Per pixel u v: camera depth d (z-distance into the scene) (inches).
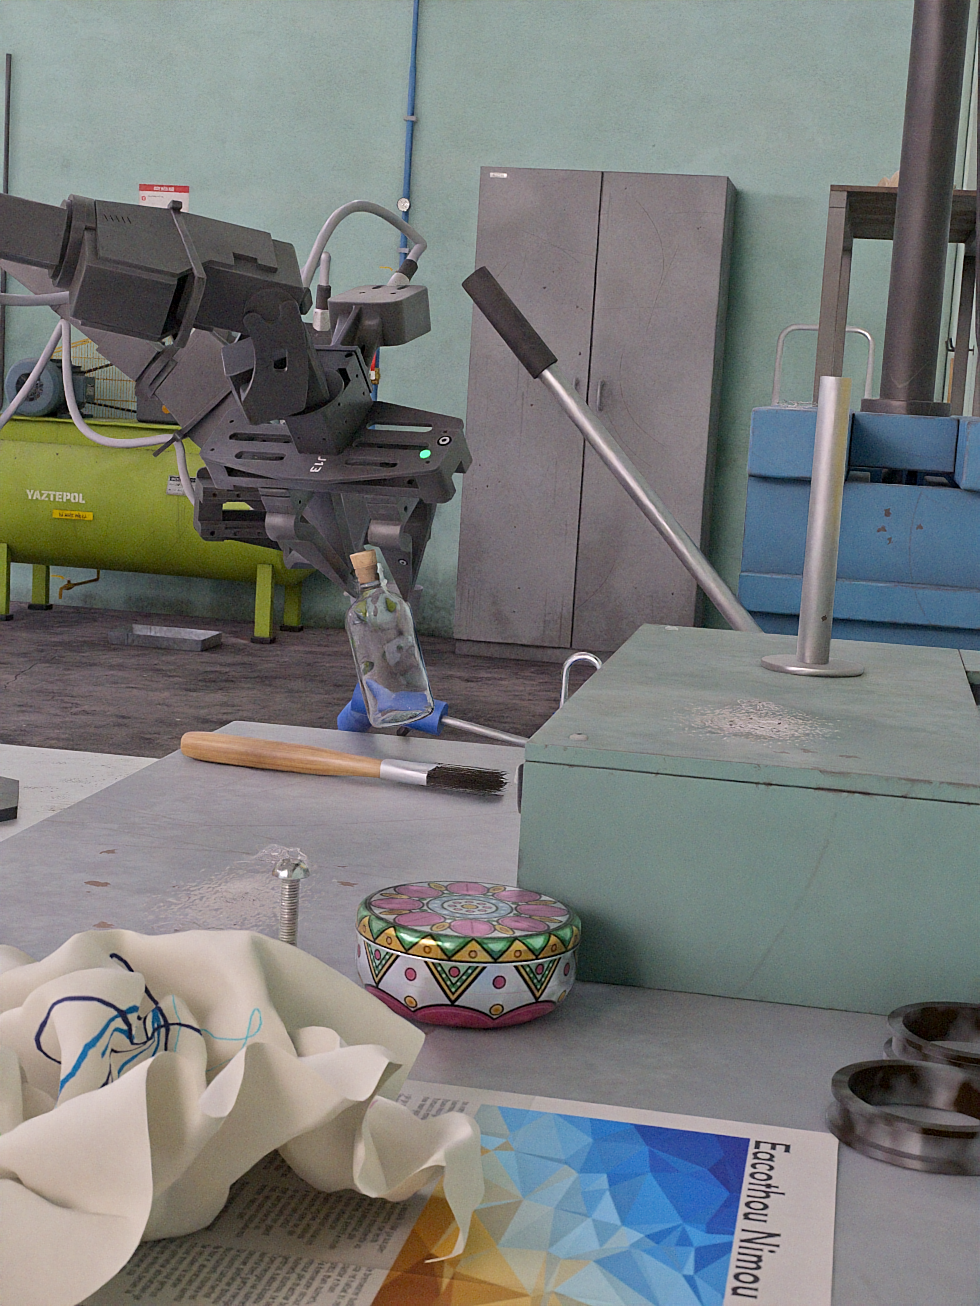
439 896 31.76
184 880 37.93
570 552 289.58
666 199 280.44
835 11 290.10
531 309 286.08
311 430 41.91
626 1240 23.21
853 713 37.67
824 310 159.20
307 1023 25.50
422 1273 22.06
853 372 296.24
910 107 85.90
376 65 303.85
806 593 42.85
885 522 80.77
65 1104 20.16
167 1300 21.09
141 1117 19.61
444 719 51.23
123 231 37.96
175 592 321.05
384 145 305.21
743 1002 32.50
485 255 286.34
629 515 287.24
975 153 281.47
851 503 80.93
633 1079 28.63
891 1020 30.17
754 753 32.98
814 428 79.86
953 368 205.18
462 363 307.28
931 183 85.72
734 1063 29.56
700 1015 31.70
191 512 292.18
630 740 33.49
